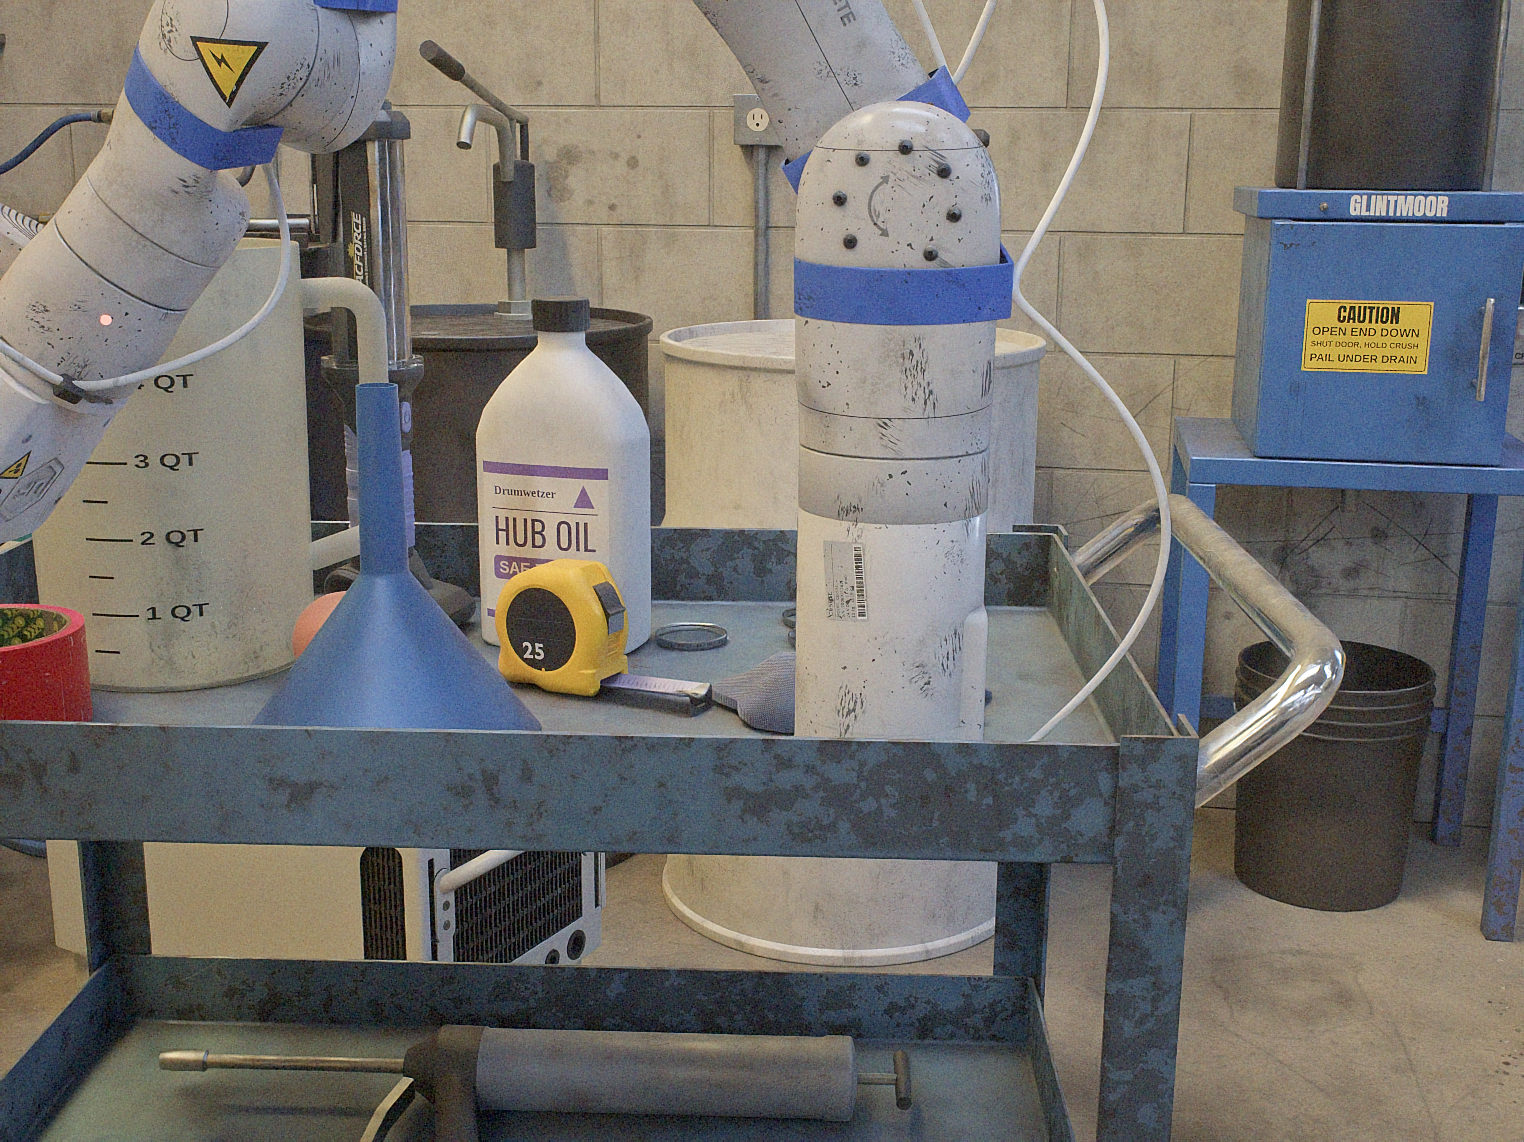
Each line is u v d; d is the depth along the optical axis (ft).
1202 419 9.290
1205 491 8.148
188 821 2.629
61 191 10.477
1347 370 7.905
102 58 10.236
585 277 10.020
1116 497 9.765
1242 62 9.119
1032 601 4.012
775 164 9.676
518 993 4.298
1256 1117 6.835
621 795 2.592
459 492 8.361
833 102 2.676
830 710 2.678
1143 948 2.605
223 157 2.376
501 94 9.861
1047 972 8.039
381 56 2.491
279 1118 3.921
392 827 2.618
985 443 2.630
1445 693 9.690
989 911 8.393
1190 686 8.376
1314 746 8.516
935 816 2.581
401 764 2.594
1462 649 9.295
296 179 10.195
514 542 3.586
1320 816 8.594
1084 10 9.199
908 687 2.633
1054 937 8.401
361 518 2.872
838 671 2.655
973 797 2.572
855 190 2.462
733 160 9.713
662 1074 3.861
